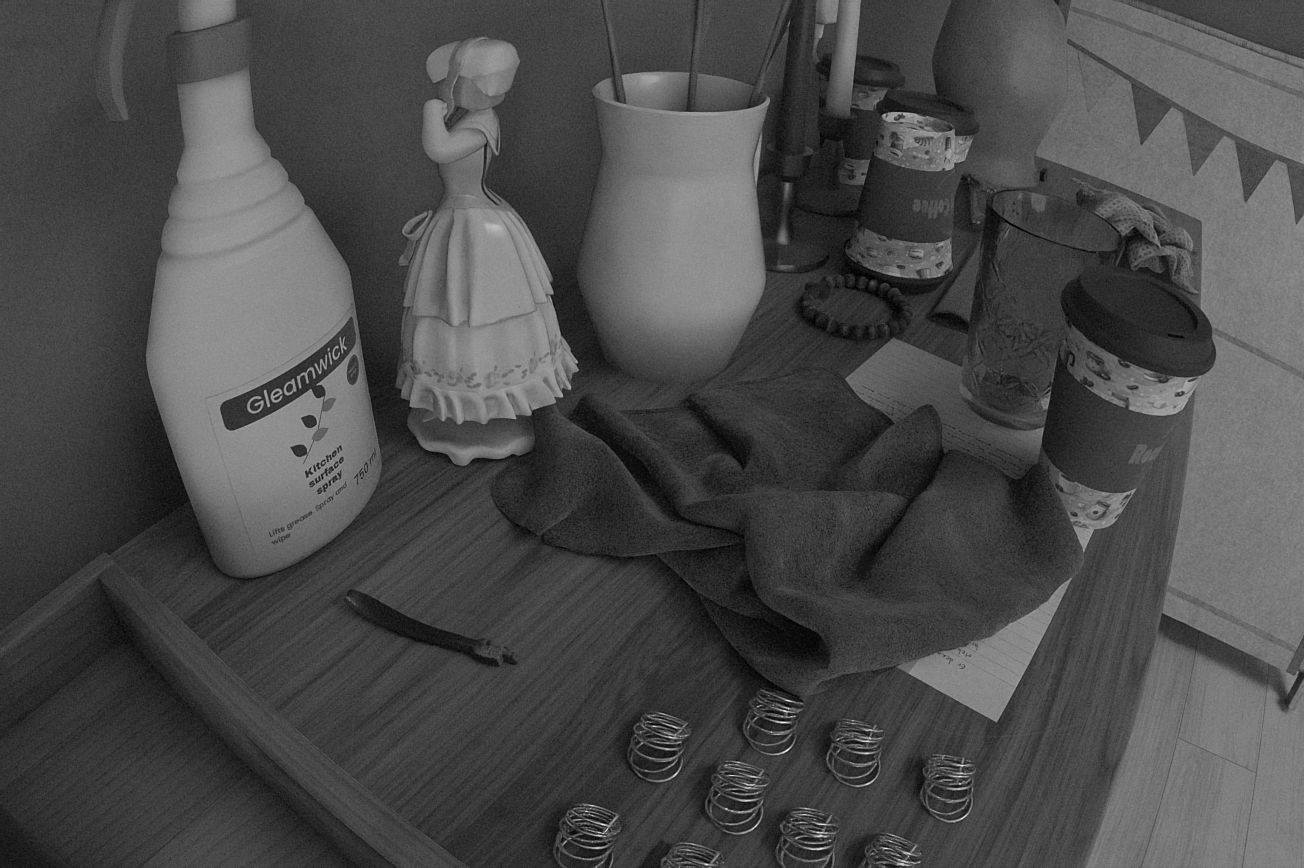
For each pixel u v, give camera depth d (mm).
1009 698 307
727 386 463
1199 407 1247
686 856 255
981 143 781
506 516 383
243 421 295
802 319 542
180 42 226
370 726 288
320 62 369
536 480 392
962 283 579
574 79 533
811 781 279
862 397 473
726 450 425
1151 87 1223
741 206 423
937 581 342
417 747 282
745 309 450
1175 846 984
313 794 205
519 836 257
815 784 278
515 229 366
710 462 408
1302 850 941
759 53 717
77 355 317
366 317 469
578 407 441
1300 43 1378
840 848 257
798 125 557
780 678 298
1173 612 1284
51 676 262
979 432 451
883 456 402
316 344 313
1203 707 1196
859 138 727
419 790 268
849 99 658
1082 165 1316
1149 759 1124
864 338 527
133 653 289
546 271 395
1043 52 697
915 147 526
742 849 257
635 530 348
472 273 357
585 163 581
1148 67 1218
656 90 449
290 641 315
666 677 315
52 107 258
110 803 232
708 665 320
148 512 382
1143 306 341
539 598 344
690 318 435
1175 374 313
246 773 255
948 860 251
